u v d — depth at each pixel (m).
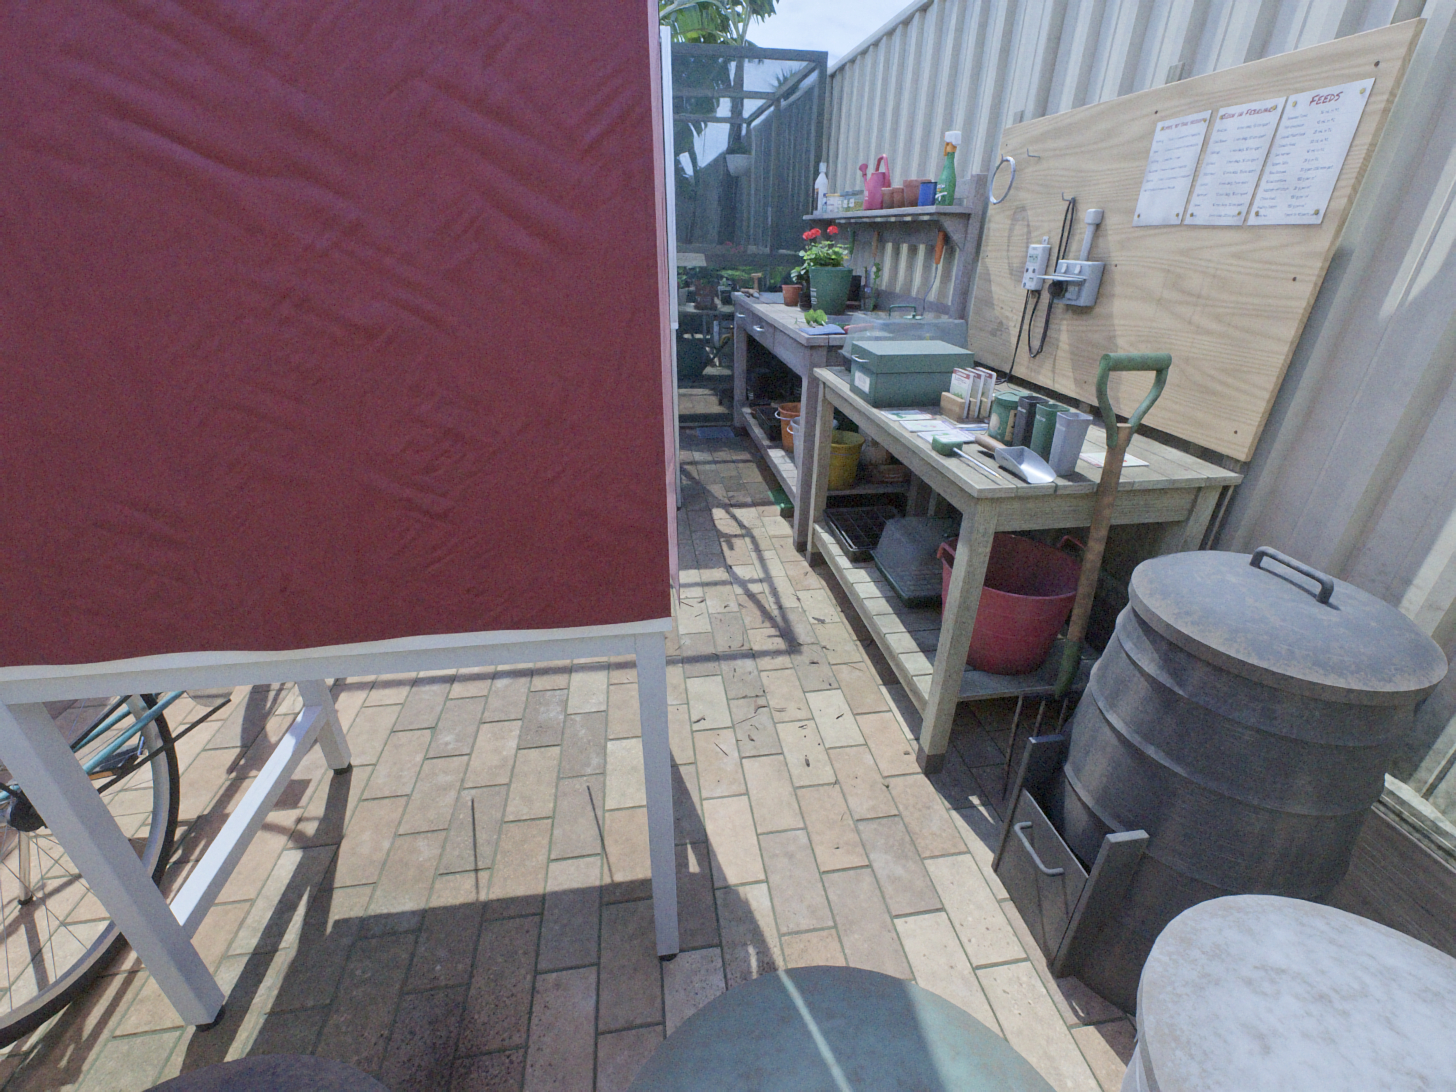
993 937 1.222
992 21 2.178
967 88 2.326
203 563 0.688
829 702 1.827
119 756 1.367
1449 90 1.006
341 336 0.612
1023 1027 1.084
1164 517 1.353
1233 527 1.384
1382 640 0.849
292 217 0.563
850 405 1.986
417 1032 1.064
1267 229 1.207
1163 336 1.457
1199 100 1.332
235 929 1.215
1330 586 0.890
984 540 1.292
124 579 0.687
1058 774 1.203
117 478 0.640
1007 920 1.256
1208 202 1.324
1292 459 1.271
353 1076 0.572
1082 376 1.727
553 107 0.553
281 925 1.224
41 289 0.560
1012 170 1.930
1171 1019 0.618
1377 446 1.106
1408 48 0.978
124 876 0.898
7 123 0.507
